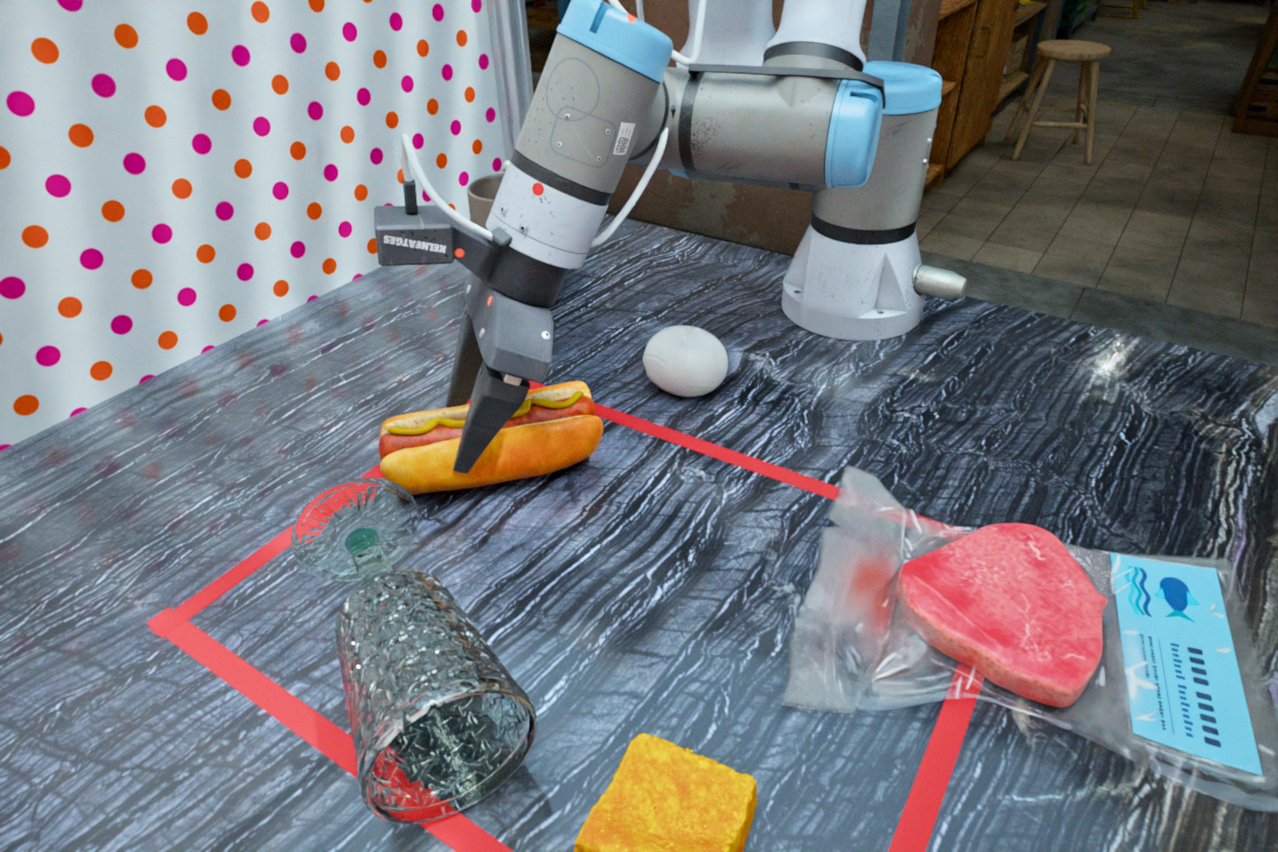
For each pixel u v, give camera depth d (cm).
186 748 39.5
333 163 76.0
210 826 36.3
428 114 83.8
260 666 43.4
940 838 35.2
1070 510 52.0
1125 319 243.1
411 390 65.2
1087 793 36.7
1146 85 465.1
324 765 38.6
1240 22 610.0
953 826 35.6
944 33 307.3
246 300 72.8
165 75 61.3
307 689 42.1
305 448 59.1
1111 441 57.8
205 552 50.5
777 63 48.2
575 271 82.7
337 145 75.8
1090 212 311.9
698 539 50.6
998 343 69.2
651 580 47.8
